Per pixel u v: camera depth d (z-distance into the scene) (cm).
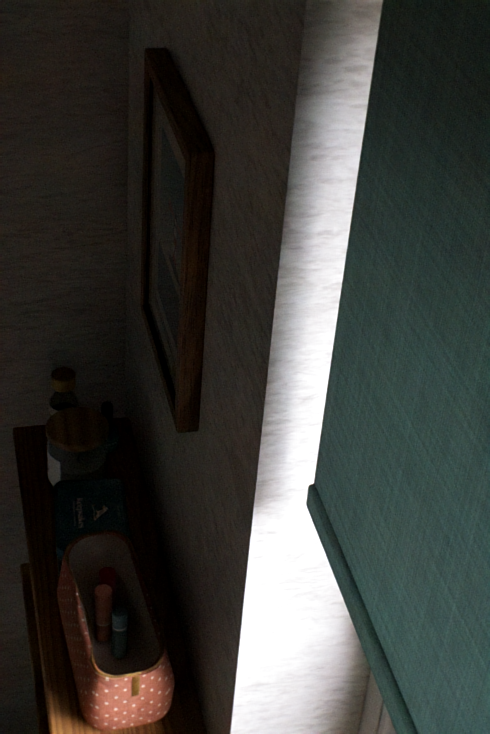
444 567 68.8
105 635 132.8
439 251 65.7
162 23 118.2
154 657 131.4
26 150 144.5
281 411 91.4
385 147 72.5
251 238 90.3
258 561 100.9
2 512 178.0
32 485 153.6
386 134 72.1
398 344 73.0
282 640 107.8
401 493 74.6
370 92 74.3
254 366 92.8
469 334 62.7
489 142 58.7
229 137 94.6
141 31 130.6
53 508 150.5
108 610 130.7
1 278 154.2
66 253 154.2
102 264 156.4
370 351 78.1
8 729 207.8
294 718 115.1
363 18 73.9
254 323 91.6
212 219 103.3
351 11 73.4
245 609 104.1
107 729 123.3
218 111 97.6
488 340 60.5
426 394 69.2
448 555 68.0
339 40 74.4
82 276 156.8
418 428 70.9
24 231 151.0
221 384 105.3
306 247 82.9
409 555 74.2
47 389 166.5
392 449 75.5
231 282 98.1
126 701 120.4
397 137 70.4
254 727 114.5
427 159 66.3
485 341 60.9
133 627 135.3
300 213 81.2
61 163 146.6
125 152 147.7
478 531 63.7
